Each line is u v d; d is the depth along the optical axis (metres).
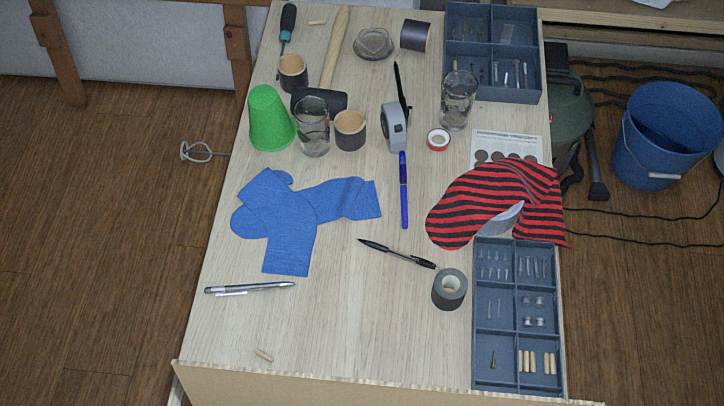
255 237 0.972
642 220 1.834
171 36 1.908
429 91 1.131
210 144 1.982
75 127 2.020
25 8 1.874
